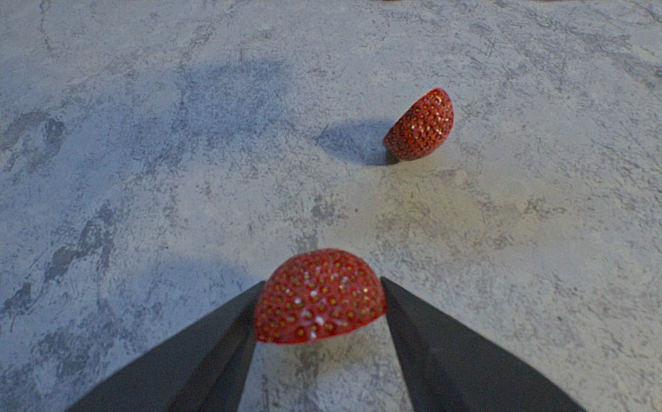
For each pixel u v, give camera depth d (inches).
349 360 5.67
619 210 6.56
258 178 7.90
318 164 7.93
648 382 5.08
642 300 5.68
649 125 7.53
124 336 6.28
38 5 13.76
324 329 3.07
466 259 6.37
